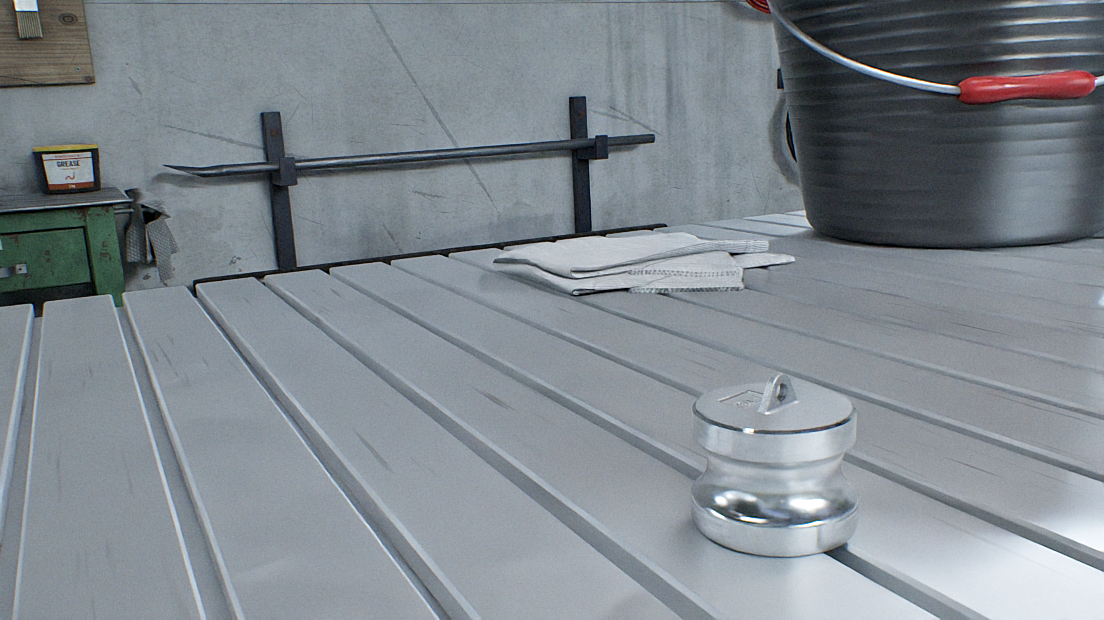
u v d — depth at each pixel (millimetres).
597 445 401
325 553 316
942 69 762
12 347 638
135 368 615
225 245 2374
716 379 484
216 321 744
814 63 836
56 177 2066
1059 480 344
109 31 2189
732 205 3039
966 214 795
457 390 488
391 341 598
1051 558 289
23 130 2146
